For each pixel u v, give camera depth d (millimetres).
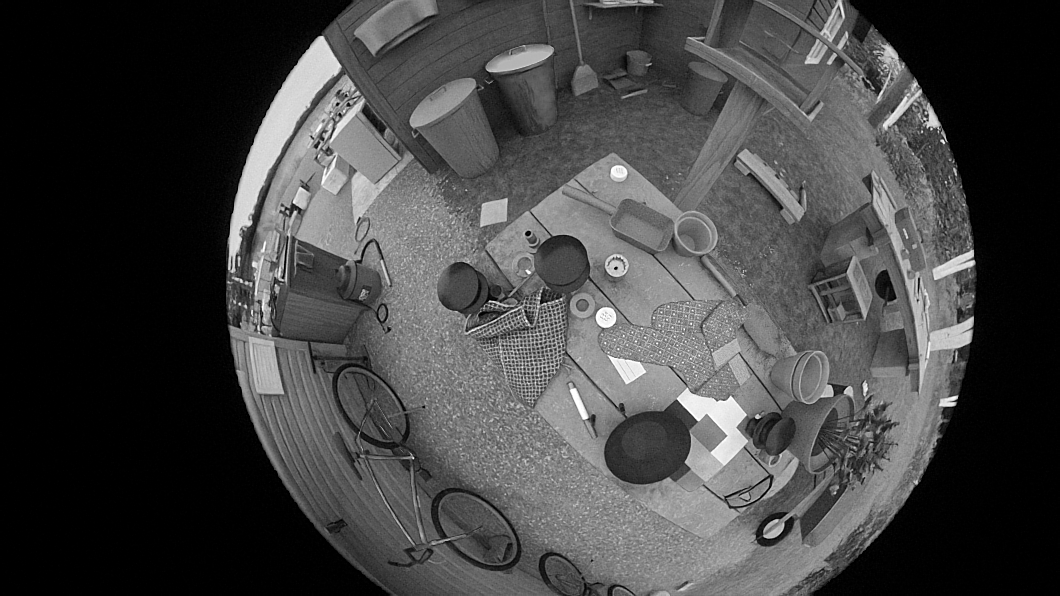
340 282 949
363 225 1482
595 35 1337
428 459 1087
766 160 1637
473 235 1441
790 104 270
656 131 1648
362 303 1257
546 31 1076
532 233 463
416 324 1307
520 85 1101
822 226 1514
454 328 1310
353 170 1683
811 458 280
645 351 469
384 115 800
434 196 1517
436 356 1267
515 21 847
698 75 1287
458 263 393
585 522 1032
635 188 551
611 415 443
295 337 591
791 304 1359
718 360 463
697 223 476
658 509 384
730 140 562
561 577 665
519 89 1133
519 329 450
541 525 1011
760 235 1465
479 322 415
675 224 446
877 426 137
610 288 498
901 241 651
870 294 934
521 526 998
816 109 277
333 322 993
